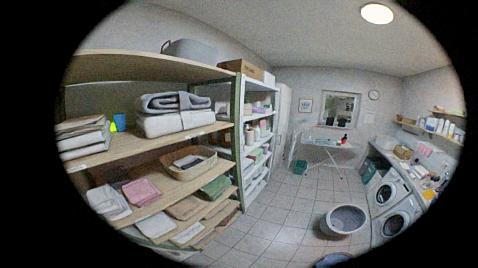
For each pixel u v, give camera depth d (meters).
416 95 0.744
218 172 0.529
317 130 2.082
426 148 0.364
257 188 1.369
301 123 2.190
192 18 0.449
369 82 1.440
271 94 1.259
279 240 0.442
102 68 0.096
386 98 1.343
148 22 0.208
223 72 0.444
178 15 0.335
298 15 0.480
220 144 0.891
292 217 0.833
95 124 0.100
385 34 0.314
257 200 1.193
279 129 1.369
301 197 1.226
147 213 0.128
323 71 1.776
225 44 0.913
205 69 0.378
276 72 2.154
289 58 1.595
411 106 0.908
